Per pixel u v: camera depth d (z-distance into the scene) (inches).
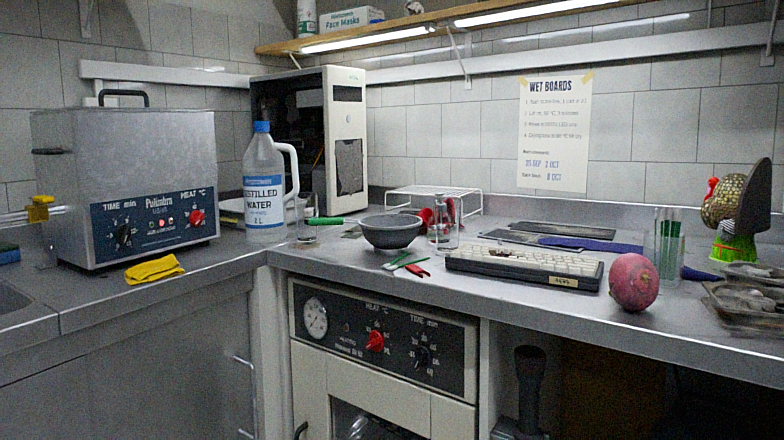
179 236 43.57
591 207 50.68
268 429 46.77
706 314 27.22
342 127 58.38
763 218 35.30
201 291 40.27
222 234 51.95
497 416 35.32
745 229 34.72
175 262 38.54
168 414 39.34
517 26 53.68
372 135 68.33
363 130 61.77
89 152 36.69
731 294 27.94
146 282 36.02
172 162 42.60
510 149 55.78
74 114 35.66
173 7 58.48
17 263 42.49
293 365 47.01
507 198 56.43
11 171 45.44
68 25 48.87
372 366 40.44
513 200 56.00
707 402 38.41
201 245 46.74
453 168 60.75
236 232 52.76
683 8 43.97
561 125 51.86
